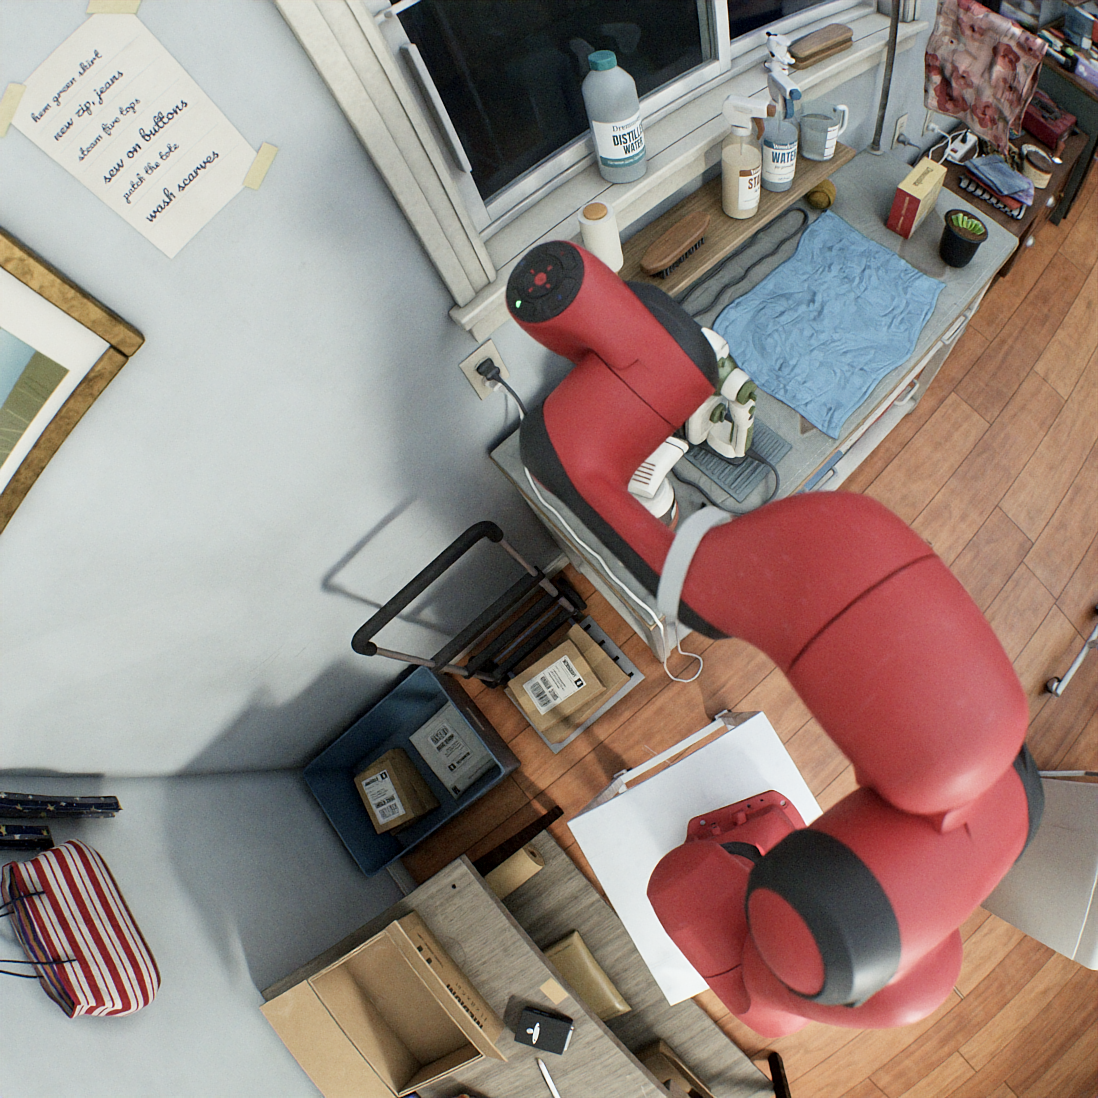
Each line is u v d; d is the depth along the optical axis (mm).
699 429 931
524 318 404
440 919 887
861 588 244
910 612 229
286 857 1376
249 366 656
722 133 786
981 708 200
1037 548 1489
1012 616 1468
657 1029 1272
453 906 889
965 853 219
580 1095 729
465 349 894
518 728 1823
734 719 1127
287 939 1137
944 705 208
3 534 545
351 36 409
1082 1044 833
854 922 208
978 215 961
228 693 1161
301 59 409
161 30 300
